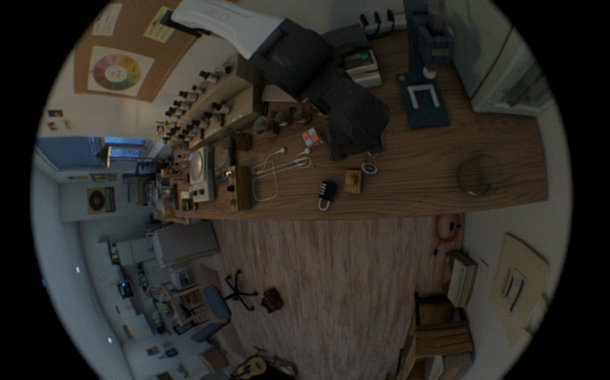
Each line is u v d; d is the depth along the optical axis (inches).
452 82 10.80
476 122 10.16
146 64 13.45
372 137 7.53
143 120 28.48
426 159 13.54
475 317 18.34
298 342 66.29
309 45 5.39
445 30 4.03
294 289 65.13
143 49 10.50
